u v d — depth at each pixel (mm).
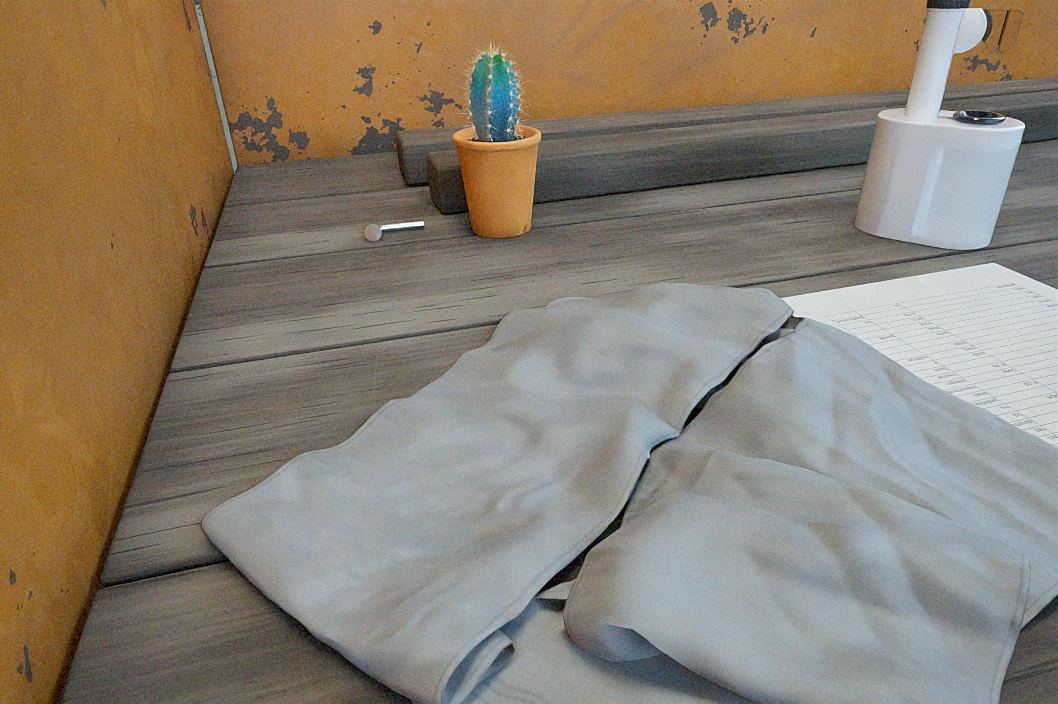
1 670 226
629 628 234
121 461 358
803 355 393
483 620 253
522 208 639
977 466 334
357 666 250
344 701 245
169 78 615
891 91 987
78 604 286
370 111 927
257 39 852
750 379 373
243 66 862
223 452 373
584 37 959
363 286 559
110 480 340
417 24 894
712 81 1041
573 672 250
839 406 351
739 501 309
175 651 265
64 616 273
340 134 930
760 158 793
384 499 327
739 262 585
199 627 274
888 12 1067
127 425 375
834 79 1095
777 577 264
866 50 1087
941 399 376
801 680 229
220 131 850
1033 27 1152
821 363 390
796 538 273
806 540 272
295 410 406
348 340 480
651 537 273
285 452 372
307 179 842
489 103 595
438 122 958
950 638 250
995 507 312
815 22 1042
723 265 580
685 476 329
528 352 432
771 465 311
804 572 264
